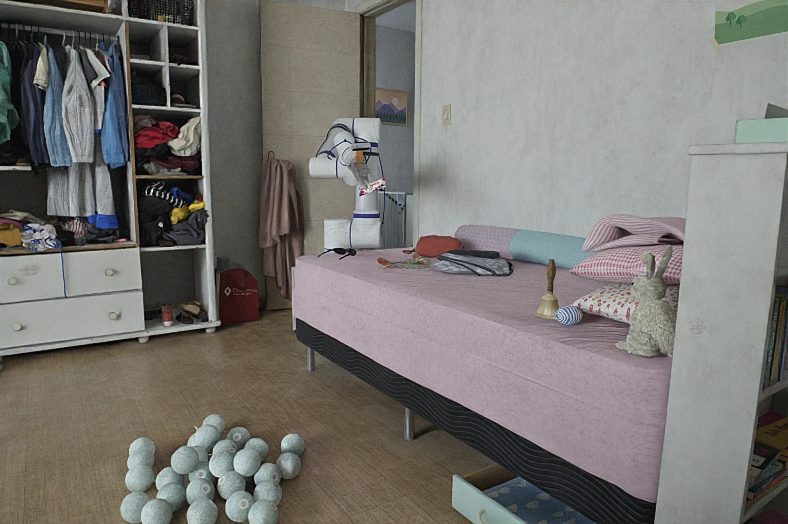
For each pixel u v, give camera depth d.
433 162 3.183
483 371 1.488
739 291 0.916
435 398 1.699
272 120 3.571
